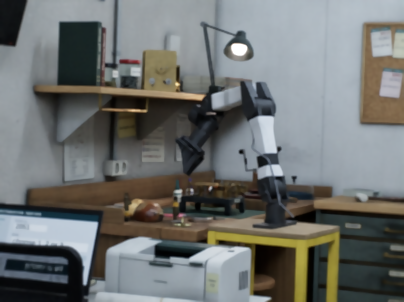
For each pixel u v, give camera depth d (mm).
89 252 2608
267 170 3018
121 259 2612
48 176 3351
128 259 2602
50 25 3321
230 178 4631
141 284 2584
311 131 4464
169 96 3610
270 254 4066
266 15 4545
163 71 3751
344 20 4394
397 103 4289
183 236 2993
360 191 4200
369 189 4358
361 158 4371
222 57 4639
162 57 3757
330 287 3070
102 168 3695
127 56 3840
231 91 3184
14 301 2498
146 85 3745
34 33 3234
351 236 3934
